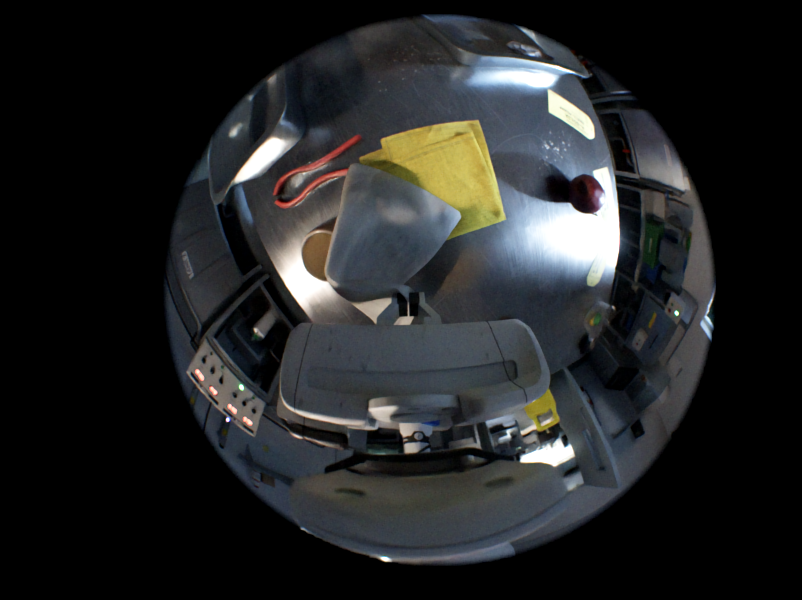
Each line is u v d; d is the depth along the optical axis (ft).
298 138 0.420
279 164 0.483
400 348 0.379
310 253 0.566
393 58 0.279
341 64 0.224
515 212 0.777
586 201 0.585
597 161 0.604
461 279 0.931
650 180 1.362
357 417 0.250
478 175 0.661
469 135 0.555
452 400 0.287
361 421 0.247
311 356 0.320
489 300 1.017
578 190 0.582
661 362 2.779
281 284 3.740
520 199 0.745
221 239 1.780
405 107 0.480
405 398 0.258
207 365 0.914
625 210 3.545
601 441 2.164
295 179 0.556
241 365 2.925
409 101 0.464
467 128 0.554
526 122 0.532
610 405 4.529
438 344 0.398
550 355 1.436
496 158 0.640
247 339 2.860
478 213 0.748
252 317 2.983
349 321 0.989
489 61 0.275
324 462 3.810
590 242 0.890
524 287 1.001
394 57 0.274
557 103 0.429
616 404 4.326
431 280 0.915
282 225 0.653
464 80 0.405
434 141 0.580
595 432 2.596
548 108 0.464
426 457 0.169
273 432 2.750
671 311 1.636
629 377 4.048
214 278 1.570
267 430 2.564
